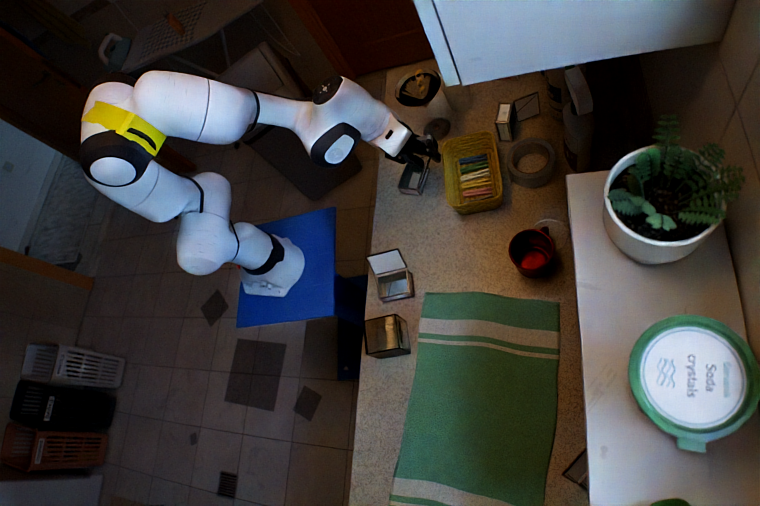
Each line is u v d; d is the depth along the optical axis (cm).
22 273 253.9
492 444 80.6
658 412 32.9
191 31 199.5
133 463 225.7
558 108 95.1
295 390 202.6
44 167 382.9
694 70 48.0
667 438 39.1
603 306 46.0
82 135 63.0
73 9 218.9
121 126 61.8
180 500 205.4
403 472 84.9
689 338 33.8
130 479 222.6
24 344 231.0
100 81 67.0
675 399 32.6
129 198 76.4
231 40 240.7
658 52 62.0
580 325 46.3
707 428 31.0
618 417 41.6
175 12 216.4
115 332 269.9
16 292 249.6
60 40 241.3
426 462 84.0
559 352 82.2
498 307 89.6
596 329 45.4
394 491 84.2
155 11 221.4
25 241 362.7
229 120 69.5
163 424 226.9
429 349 92.2
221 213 95.7
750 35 32.9
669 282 44.1
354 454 90.7
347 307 151.9
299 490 183.8
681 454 38.2
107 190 73.7
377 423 91.3
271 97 82.8
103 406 238.4
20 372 227.2
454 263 97.7
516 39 42.3
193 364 233.4
